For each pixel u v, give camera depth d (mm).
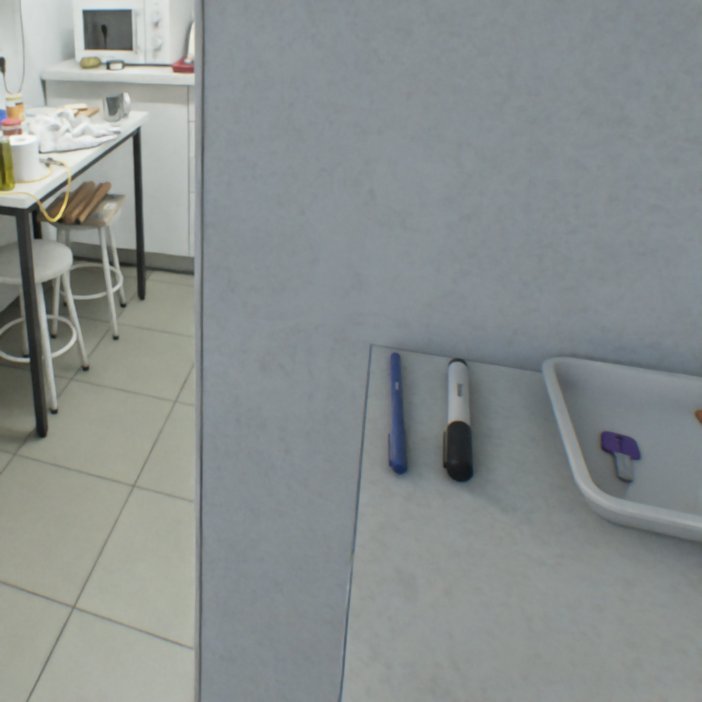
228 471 785
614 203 547
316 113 611
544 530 422
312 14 585
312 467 739
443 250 610
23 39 2757
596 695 330
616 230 552
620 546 408
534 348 608
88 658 1453
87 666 1437
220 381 747
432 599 382
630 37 506
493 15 535
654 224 541
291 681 859
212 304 718
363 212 625
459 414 501
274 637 845
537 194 566
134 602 1572
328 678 834
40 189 1877
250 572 824
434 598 382
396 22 562
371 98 590
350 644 359
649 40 503
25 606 1575
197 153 663
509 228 583
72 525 1790
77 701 1371
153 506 1839
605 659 346
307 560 785
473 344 628
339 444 717
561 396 505
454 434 481
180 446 2053
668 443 481
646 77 511
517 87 545
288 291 680
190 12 3102
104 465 1992
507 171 568
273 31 602
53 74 2951
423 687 337
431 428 513
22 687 1402
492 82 551
